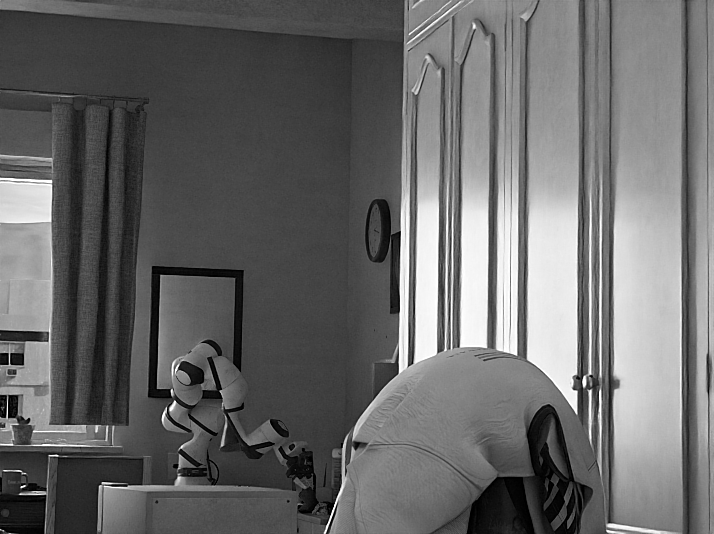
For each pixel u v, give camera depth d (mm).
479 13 4207
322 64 7873
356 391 7556
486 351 2538
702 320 2917
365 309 7464
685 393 2954
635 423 3172
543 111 3731
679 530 2969
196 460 6351
